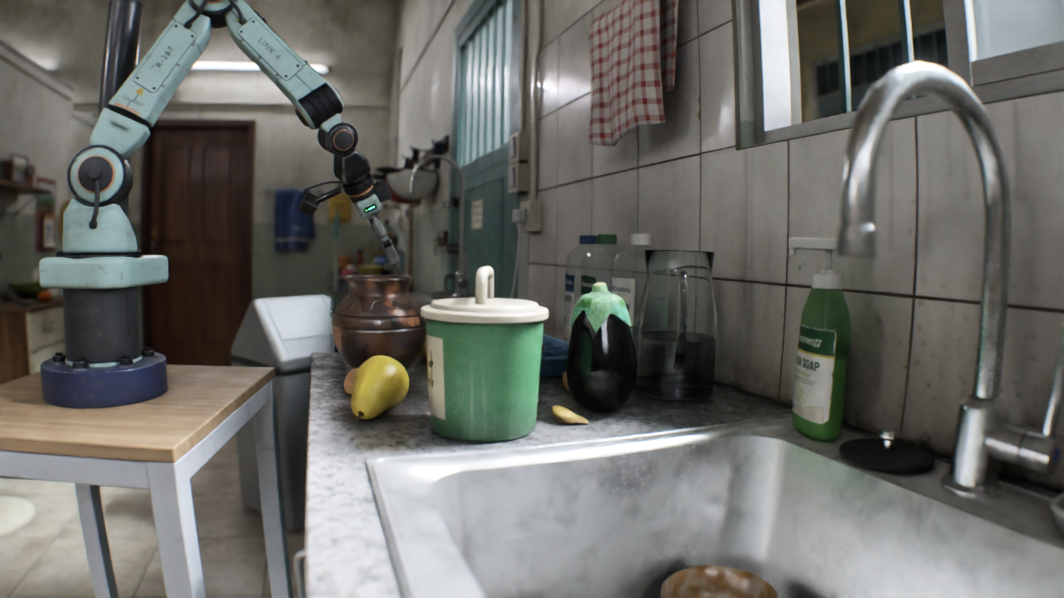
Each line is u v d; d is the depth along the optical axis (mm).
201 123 4407
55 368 619
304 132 4697
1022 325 434
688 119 942
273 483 906
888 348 582
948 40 518
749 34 817
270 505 907
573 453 557
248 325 2040
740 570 553
